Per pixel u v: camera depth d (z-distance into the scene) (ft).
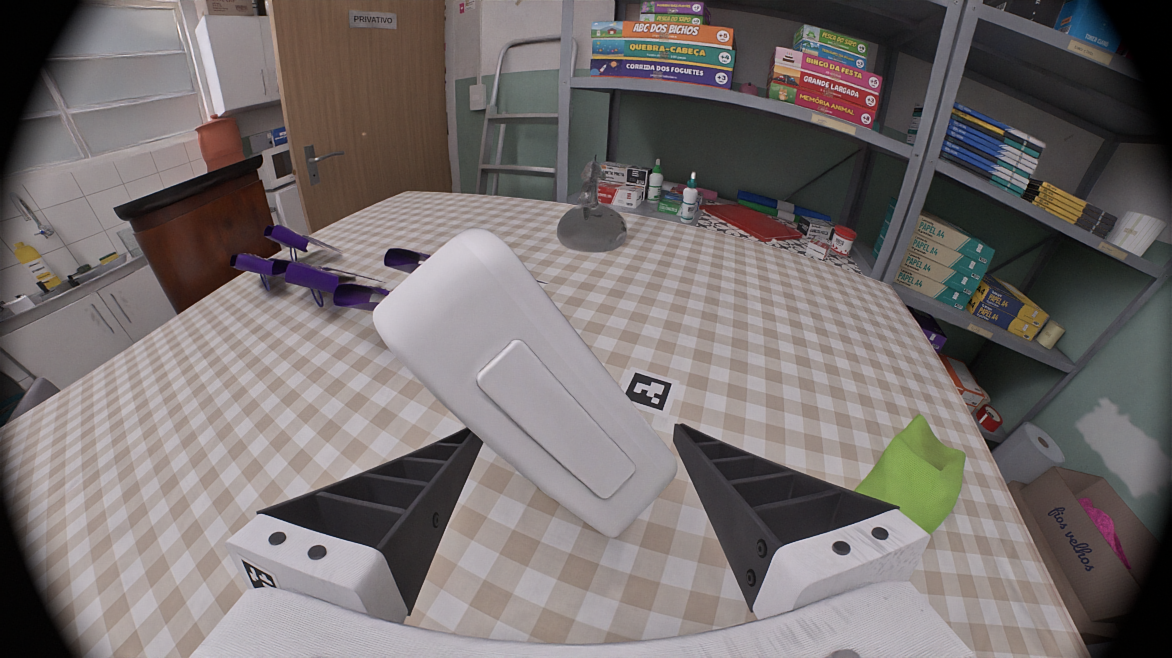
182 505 0.533
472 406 0.314
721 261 1.975
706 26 1.889
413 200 2.888
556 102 3.836
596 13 2.968
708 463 0.331
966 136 1.423
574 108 3.811
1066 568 0.861
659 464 0.434
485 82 3.950
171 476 0.585
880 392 1.116
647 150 3.813
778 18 2.313
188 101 3.045
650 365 1.220
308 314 1.374
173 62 2.523
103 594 0.278
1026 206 1.290
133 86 2.191
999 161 1.361
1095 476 1.039
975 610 0.407
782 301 1.646
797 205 3.434
